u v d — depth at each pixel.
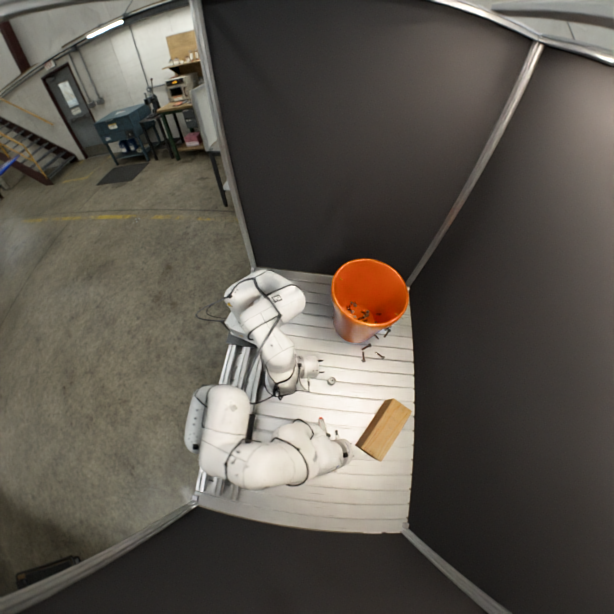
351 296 0.978
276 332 0.512
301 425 0.464
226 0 0.270
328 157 0.607
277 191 0.736
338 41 0.342
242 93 0.465
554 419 0.247
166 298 1.972
